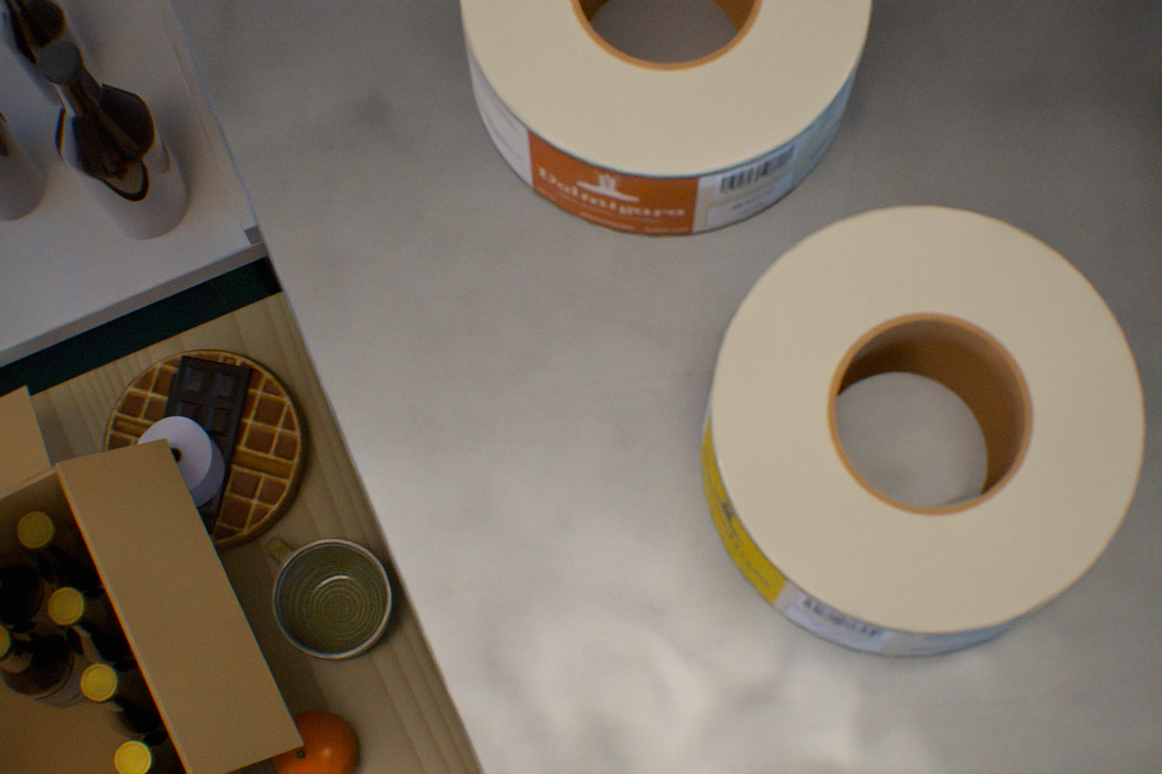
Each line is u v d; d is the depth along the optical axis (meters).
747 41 0.804
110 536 1.435
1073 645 0.821
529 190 0.873
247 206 1.654
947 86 0.887
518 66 0.801
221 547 1.636
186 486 1.498
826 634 0.804
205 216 1.694
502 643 0.821
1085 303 0.775
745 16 0.866
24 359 1.892
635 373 0.851
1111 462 0.758
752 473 0.757
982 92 0.886
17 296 1.675
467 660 0.819
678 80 0.800
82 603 1.421
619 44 0.891
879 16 0.896
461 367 0.852
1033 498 0.755
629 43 0.892
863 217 0.784
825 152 0.878
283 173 0.875
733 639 0.821
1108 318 0.774
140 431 1.661
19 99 1.723
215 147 1.668
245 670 1.448
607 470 0.840
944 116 0.883
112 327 1.914
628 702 0.814
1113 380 0.767
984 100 0.885
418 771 1.620
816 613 0.774
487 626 0.822
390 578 1.663
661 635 0.822
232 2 0.897
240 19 0.895
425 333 0.856
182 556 1.464
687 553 0.831
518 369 0.852
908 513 0.753
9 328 1.667
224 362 1.675
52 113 1.720
